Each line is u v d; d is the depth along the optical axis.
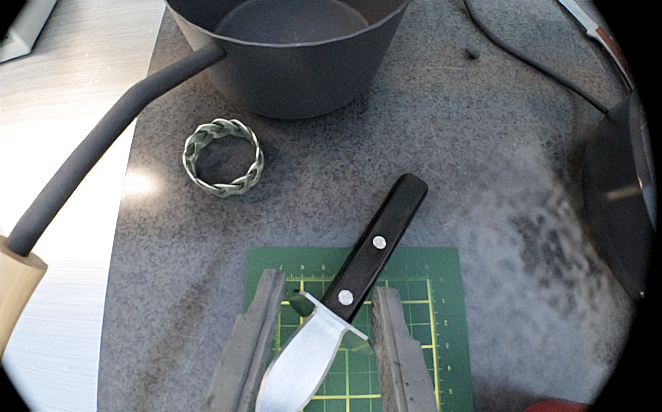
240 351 0.103
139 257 0.185
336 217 0.195
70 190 0.095
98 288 0.190
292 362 0.133
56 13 0.278
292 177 0.204
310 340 0.139
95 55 0.255
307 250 0.184
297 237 0.191
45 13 0.267
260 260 0.182
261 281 0.141
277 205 0.197
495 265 0.186
